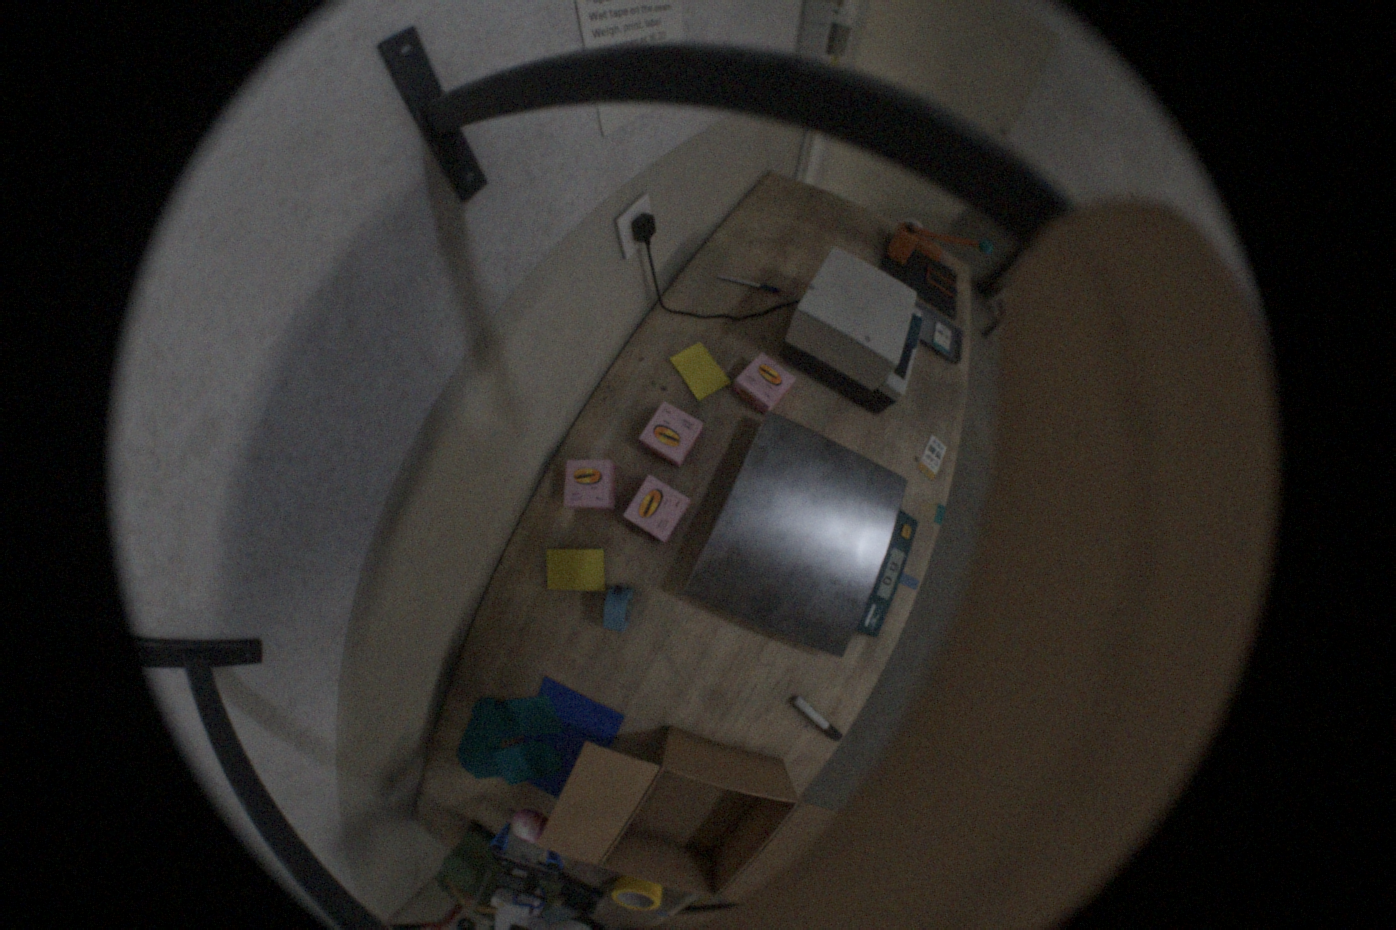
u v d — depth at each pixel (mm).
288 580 139
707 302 655
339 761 164
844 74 53
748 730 457
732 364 617
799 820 297
